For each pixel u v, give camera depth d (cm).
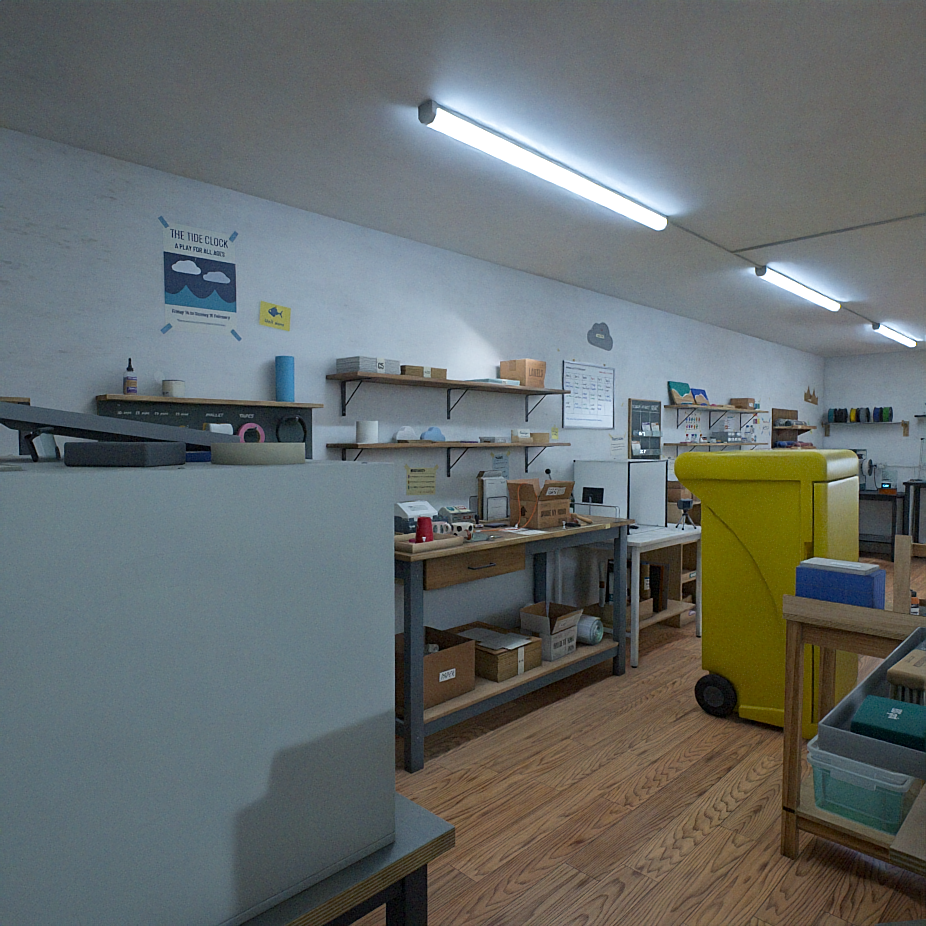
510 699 311.1
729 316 555.0
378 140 228.7
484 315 384.4
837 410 812.4
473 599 383.8
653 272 409.6
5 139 217.7
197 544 62.9
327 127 219.0
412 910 82.2
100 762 57.2
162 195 254.4
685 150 236.0
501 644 325.8
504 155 227.5
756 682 312.2
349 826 76.3
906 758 64.5
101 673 57.1
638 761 277.1
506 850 216.7
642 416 510.9
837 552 306.1
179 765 62.1
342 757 75.3
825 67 182.1
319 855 73.4
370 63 181.4
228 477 64.9
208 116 211.1
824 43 170.9
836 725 74.5
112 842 58.0
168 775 61.4
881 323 584.5
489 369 388.6
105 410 239.3
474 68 183.9
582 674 380.7
